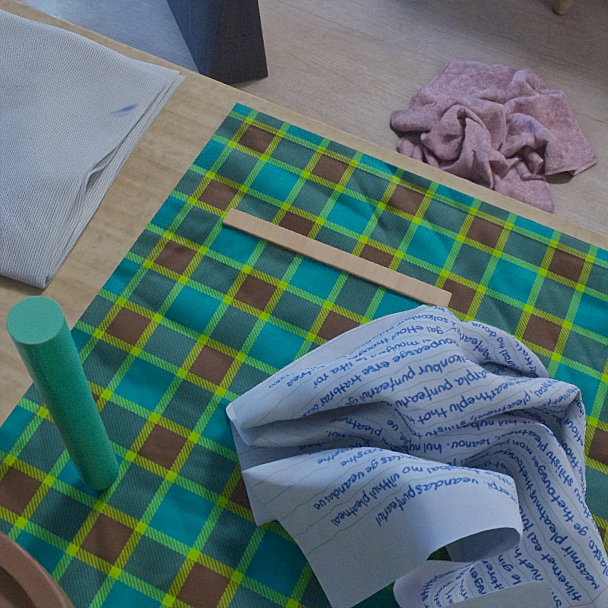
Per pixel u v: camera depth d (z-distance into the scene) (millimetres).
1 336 353
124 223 388
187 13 1434
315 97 1461
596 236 402
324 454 294
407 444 303
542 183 1383
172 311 363
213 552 310
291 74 1487
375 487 271
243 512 319
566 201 1373
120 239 383
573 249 395
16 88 416
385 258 386
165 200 395
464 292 379
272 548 312
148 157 410
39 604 183
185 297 368
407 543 264
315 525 293
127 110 417
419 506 255
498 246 394
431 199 406
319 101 1456
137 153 411
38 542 308
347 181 408
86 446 275
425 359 283
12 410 335
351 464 280
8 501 315
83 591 300
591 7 1638
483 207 405
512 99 1419
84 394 248
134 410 338
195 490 322
